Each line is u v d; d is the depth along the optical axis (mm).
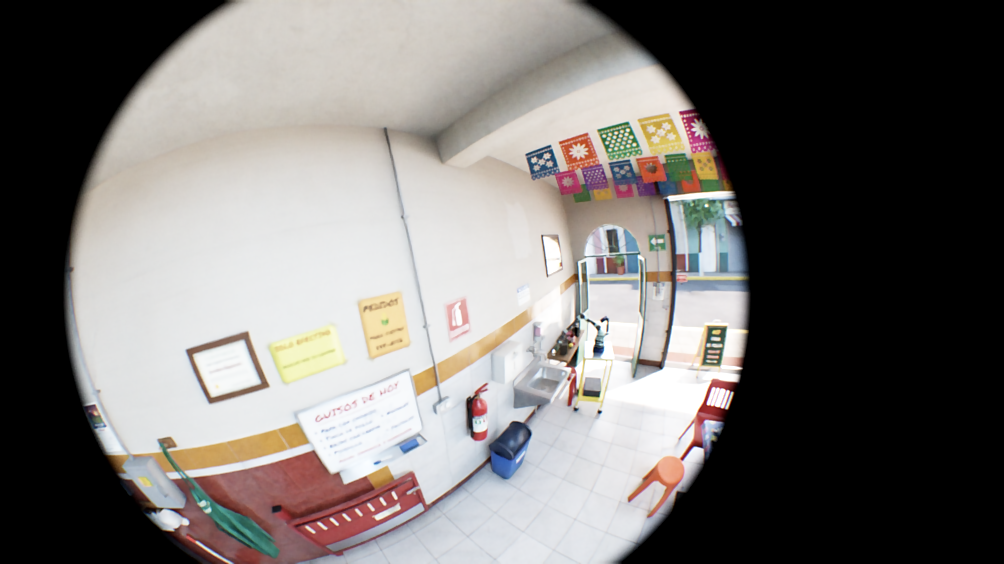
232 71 255
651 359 1594
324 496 778
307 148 767
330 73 469
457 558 643
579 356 2582
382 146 969
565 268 2424
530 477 1219
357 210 918
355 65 460
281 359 749
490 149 1008
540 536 598
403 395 1041
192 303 543
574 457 1185
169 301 477
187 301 529
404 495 976
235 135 566
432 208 1144
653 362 1556
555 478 1077
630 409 1259
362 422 918
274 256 737
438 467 1220
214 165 540
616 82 225
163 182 398
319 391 832
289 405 754
